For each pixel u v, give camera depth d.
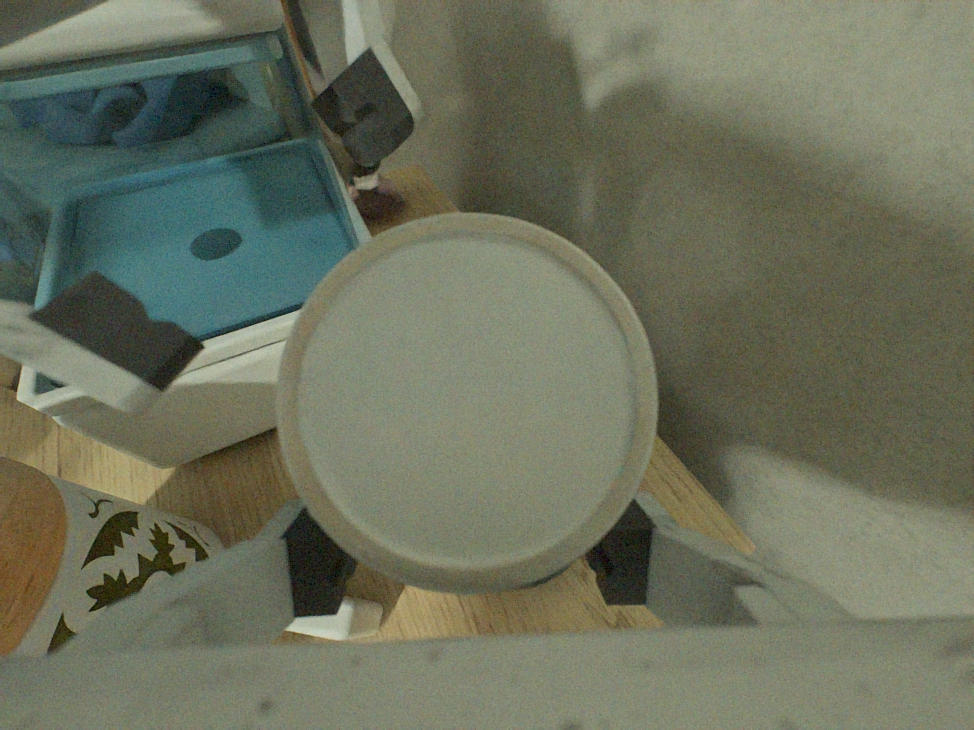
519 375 0.068
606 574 0.079
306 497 0.061
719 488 0.326
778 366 0.233
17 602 0.123
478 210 0.504
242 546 0.070
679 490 0.261
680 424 0.335
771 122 0.183
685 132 0.221
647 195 0.263
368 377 0.066
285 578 0.073
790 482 0.261
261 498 0.257
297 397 0.064
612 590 0.078
